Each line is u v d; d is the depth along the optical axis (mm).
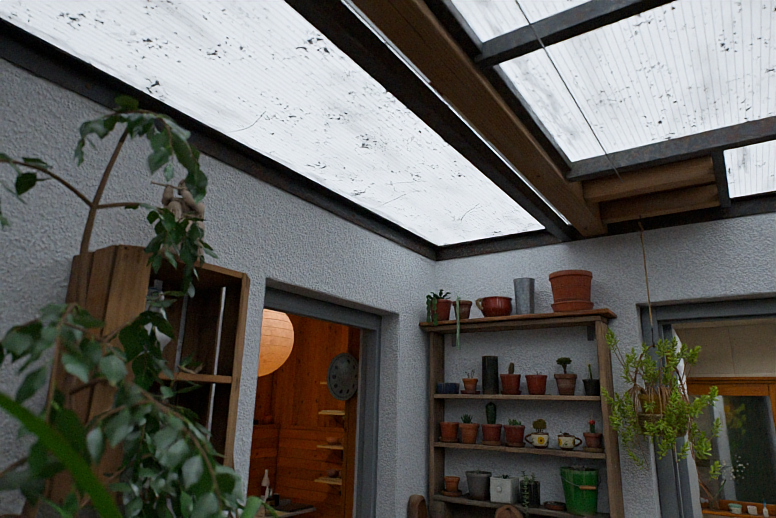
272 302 1815
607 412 1903
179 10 1062
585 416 2067
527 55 1171
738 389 3308
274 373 5791
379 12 976
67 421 547
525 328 2250
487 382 2242
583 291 2052
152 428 950
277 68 1239
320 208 1944
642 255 2086
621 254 2133
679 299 1978
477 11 1044
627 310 2071
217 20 1087
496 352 2338
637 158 1553
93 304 1085
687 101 1330
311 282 1850
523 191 1779
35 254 1130
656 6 958
